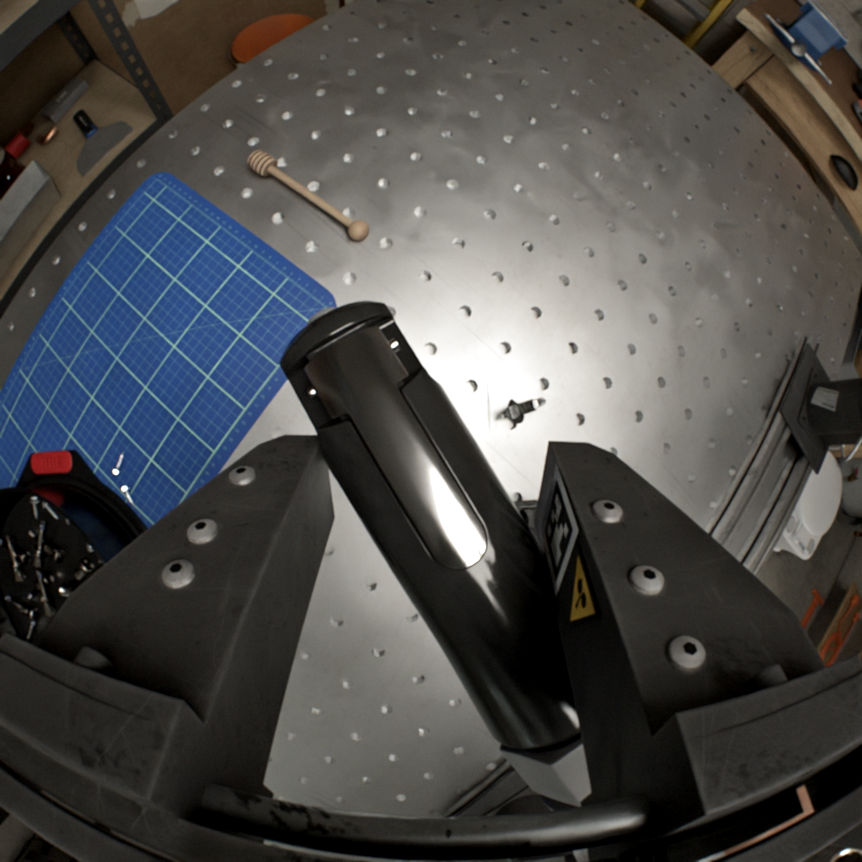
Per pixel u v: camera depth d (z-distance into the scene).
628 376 0.432
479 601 0.082
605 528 0.073
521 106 0.430
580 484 0.085
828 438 0.422
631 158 0.448
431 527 0.080
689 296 0.449
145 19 0.614
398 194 0.405
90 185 0.601
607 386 0.438
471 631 0.083
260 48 1.023
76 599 0.050
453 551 0.079
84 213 0.354
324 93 0.405
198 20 0.756
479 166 0.419
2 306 0.575
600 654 0.058
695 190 0.462
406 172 0.407
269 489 0.081
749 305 0.472
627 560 0.065
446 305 0.408
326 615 0.382
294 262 0.389
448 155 0.414
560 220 0.429
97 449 0.353
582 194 0.434
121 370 0.359
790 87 0.519
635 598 0.058
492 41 0.431
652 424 0.435
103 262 0.357
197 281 0.373
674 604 0.056
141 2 0.552
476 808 0.358
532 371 0.417
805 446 0.432
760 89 0.586
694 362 0.446
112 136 0.600
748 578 0.059
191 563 0.062
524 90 0.432
